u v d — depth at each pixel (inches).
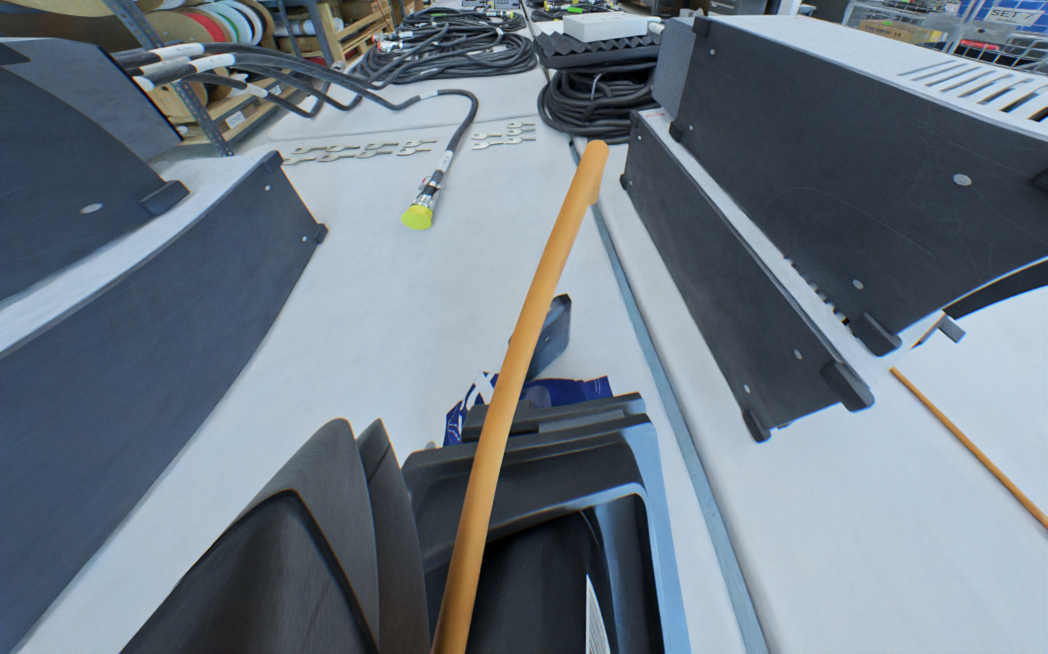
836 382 5.11
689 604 5.49
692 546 5.91
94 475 5.88
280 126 21.89
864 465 7.03
